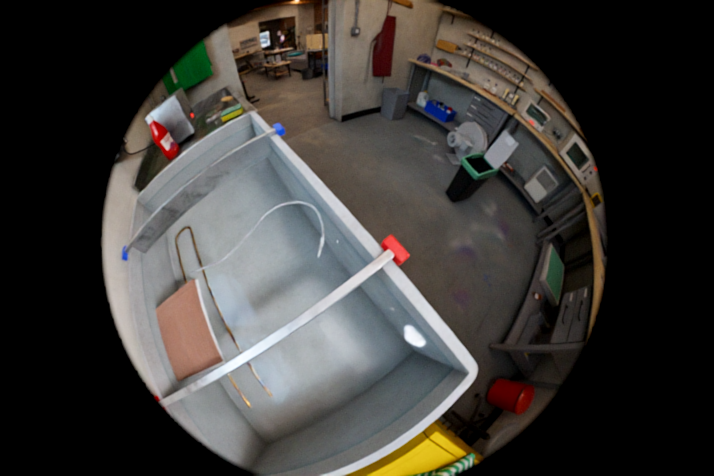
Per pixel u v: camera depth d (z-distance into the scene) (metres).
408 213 1.403
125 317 0.130
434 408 0.157
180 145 0.434
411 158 1.704
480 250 1.309
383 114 2.061
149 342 0.154
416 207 1.435
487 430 0.557
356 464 0.110
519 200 1.661
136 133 0.265
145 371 0.109
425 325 0.223
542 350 0.482
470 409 0.751
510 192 1.694
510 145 0.925
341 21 0.748
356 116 1.986
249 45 3.086
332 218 0.300
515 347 0.709
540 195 1.330
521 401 0.462
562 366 0.349
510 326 1.031
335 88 1.556
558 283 0.960
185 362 0.174
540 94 0.706
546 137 1.000
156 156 0.414
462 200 1.521
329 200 0.275
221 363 0.193
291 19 3.662
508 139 0.920
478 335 1.016
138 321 0.152
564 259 1.226
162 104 0.238
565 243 1.309
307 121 1.932
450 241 1.324
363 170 1.571
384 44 1.096
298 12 2.641
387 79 1.657
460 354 0.188
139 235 0.216
